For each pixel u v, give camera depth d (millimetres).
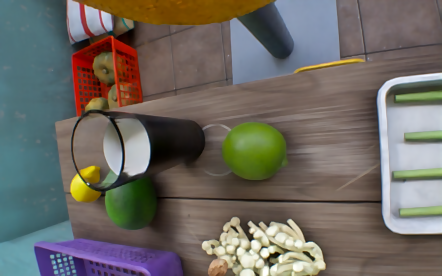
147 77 1357
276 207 289
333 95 251
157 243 377
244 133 240
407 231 213
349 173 251
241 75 1104
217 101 309
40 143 1177
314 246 263
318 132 261
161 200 365
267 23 680
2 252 860
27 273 702
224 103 305
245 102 293
